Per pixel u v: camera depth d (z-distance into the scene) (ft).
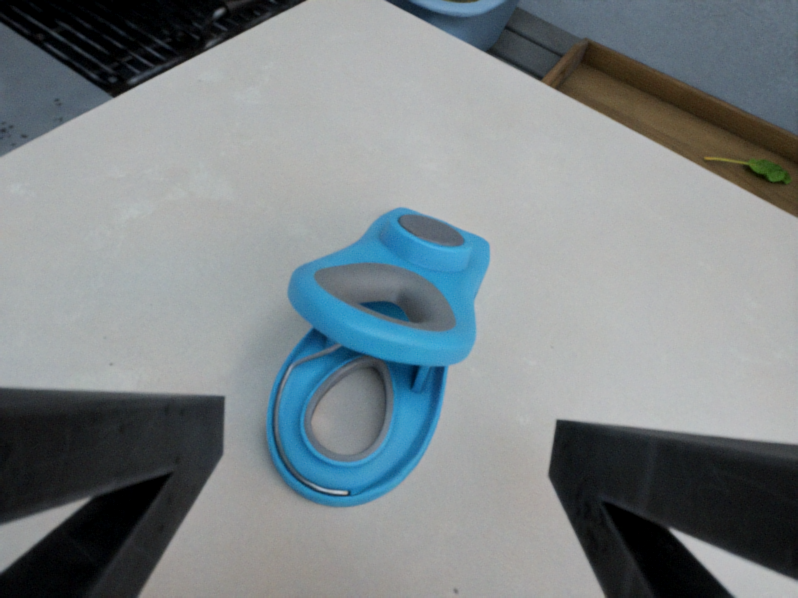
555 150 0.868
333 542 0.509
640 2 3.408
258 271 0.661
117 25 1.976
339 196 0.747
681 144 2.972
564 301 0.704
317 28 0.956
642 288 0.736
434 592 0.499
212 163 0.746
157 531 0.251
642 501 0.232
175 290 0.631
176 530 0.271
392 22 1.000
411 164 0.802
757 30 3.161
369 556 0.507
